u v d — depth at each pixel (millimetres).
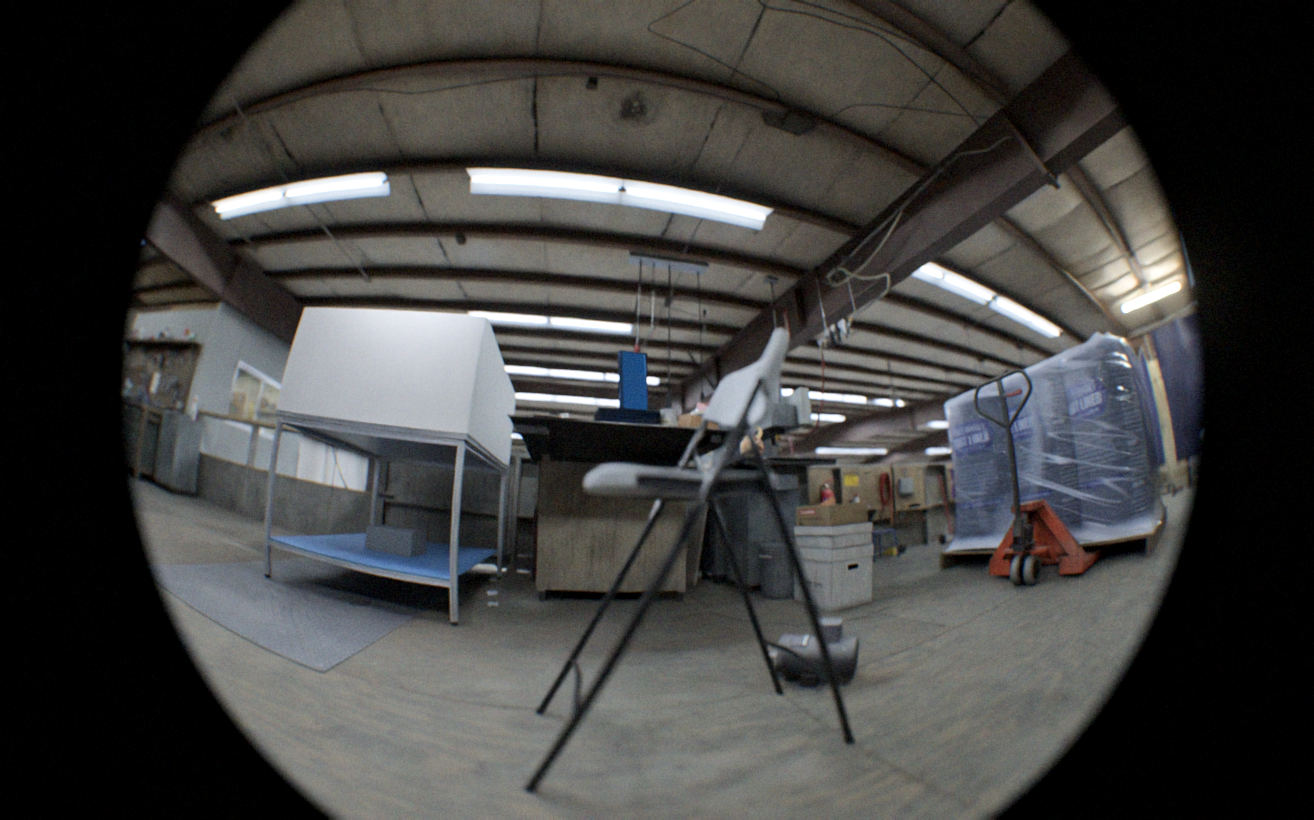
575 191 2729
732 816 391
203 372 2497
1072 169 1499
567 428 1871
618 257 4022
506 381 2603
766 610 1970
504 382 2526
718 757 601
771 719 759
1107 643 443
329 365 1528
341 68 1302
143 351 2006
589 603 2158
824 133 2215
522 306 5329
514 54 1640
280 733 289
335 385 1513
